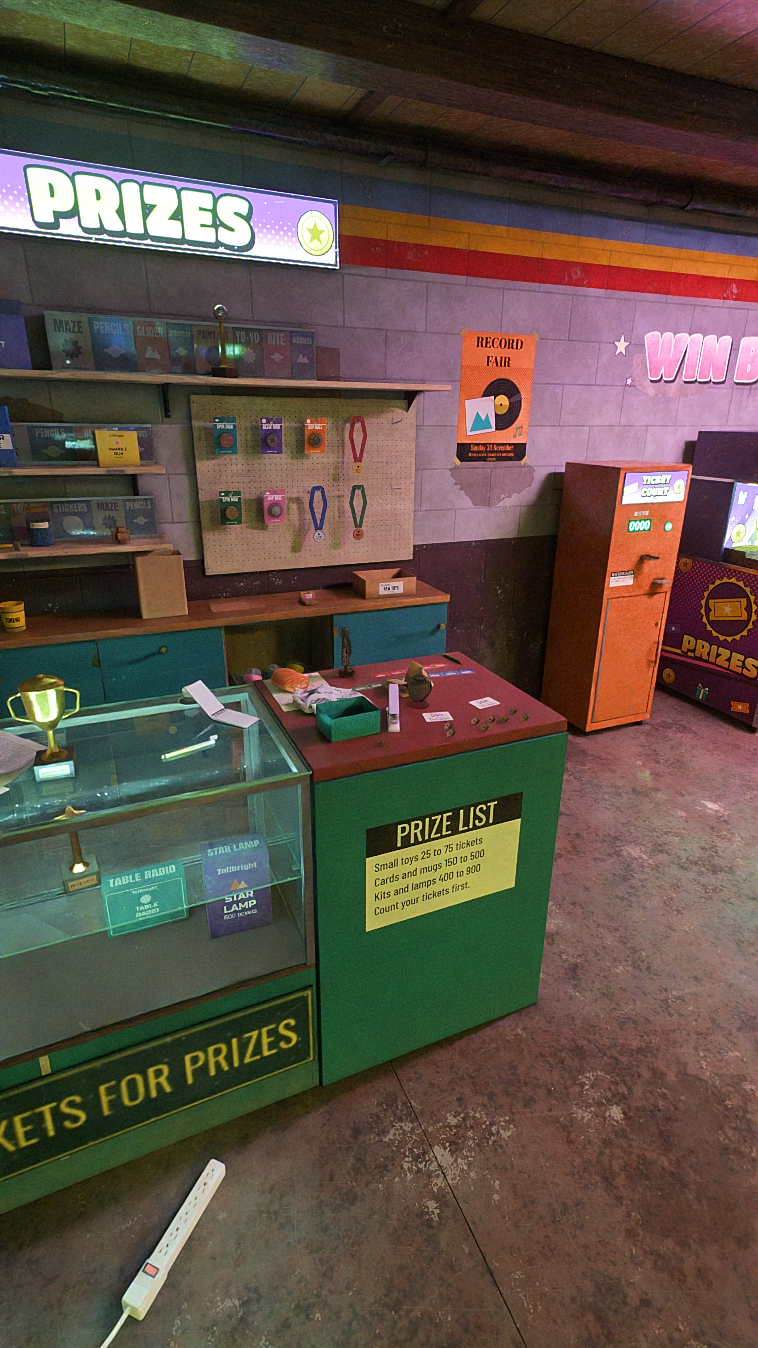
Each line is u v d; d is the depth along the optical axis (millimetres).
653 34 2095
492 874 1791
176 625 2773
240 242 2663
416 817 1617
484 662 3902
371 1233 1486
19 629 2636
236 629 3222
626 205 3321
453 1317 1356
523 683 4076
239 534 3064
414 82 2055
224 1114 1697
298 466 3070
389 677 1983
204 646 2866
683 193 3302
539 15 1996
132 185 2470
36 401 2608
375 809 1559
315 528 3135
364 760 1512
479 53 2048
